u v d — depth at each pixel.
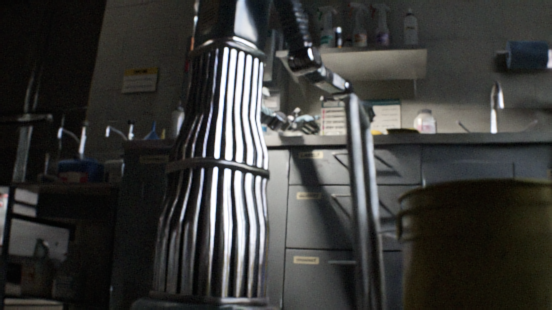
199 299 1.372
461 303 0.655
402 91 2.717
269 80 2.613
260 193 1.564
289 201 2.061
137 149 2.288
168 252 1.458
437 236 0.691
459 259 0.668
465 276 0.659
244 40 1.631
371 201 0.920
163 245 1.461
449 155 1.965
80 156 2.770
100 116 3.161
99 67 3.251
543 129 2.486
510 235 0.642
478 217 0.664
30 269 2.377
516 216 0.647
